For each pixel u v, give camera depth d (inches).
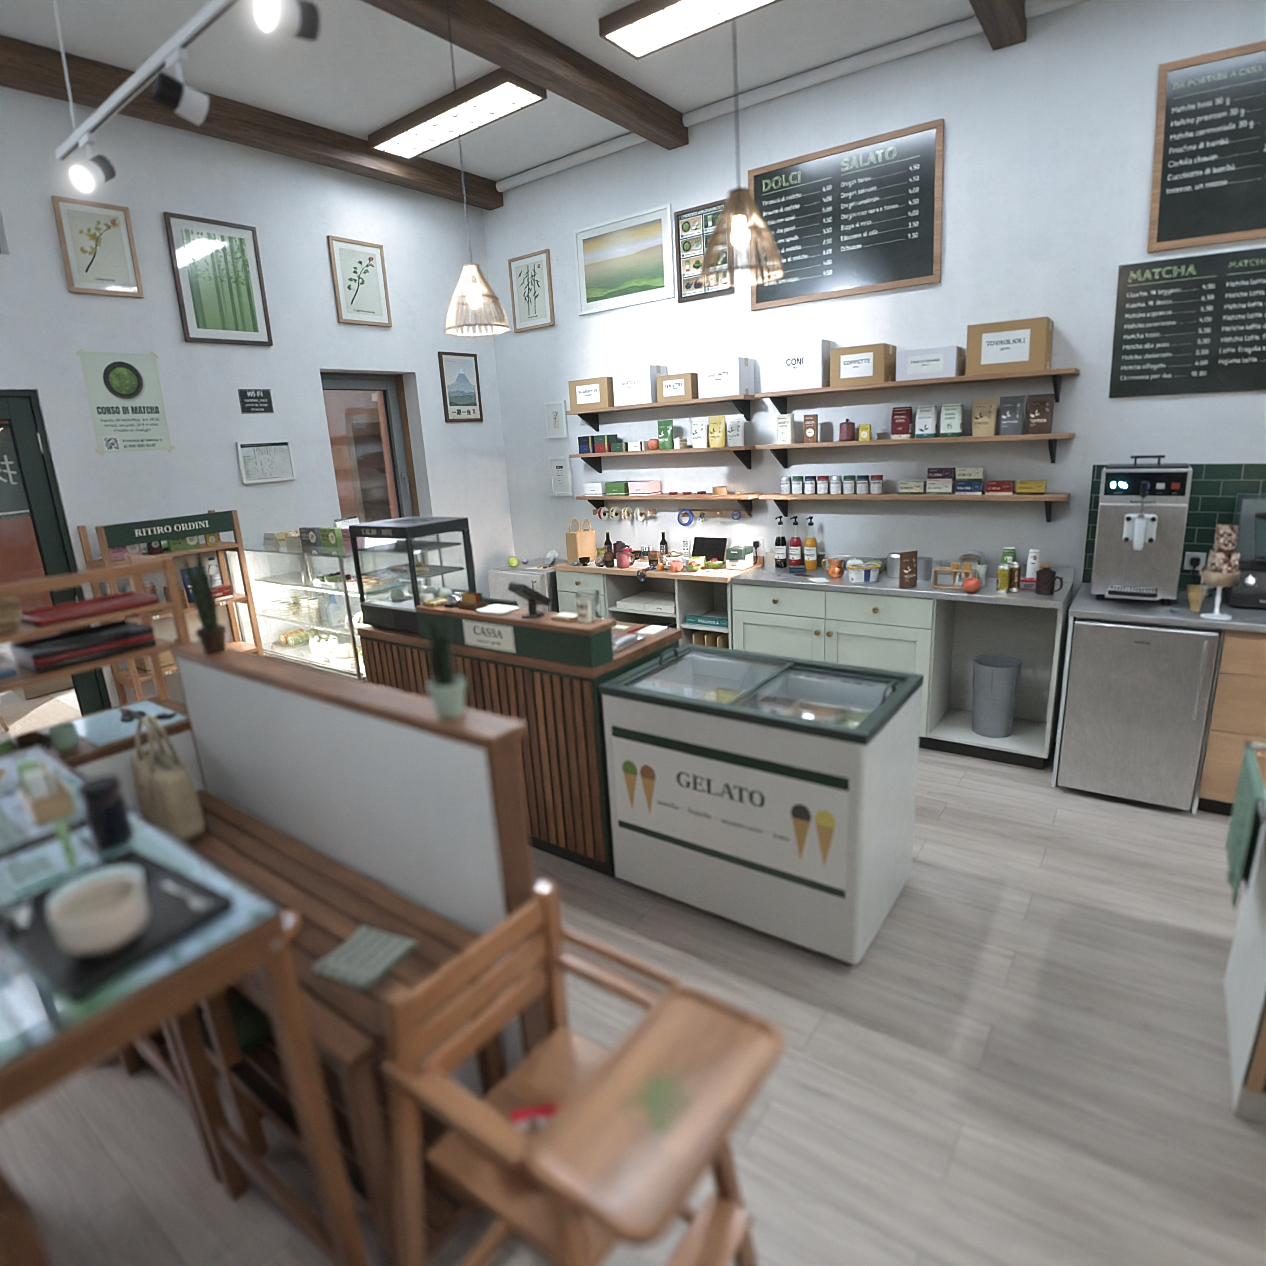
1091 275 131.03
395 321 192.85
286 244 166.52
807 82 149.26
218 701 81.16
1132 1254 56.84
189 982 39.37
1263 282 116.38
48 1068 33.95
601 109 149.15
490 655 117.45
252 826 79.39
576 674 107.01
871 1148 68.51
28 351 129.49
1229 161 114.85
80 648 80.72
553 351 209.17
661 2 118.80
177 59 81.49
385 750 62.29
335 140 163.57
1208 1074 72.83
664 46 131.52
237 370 161.10
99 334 138.48
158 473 150.34
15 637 74.13
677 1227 62.42
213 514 149.75
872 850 89.42
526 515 231.29
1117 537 125.26
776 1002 88.05
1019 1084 74.06
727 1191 50.34
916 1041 80.71
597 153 182.42
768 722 89.50
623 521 209.21
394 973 55.49
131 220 140.31
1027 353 132.82
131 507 146.88
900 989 88.67
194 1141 72.56
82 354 136.57
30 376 130.24
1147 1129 67.63
